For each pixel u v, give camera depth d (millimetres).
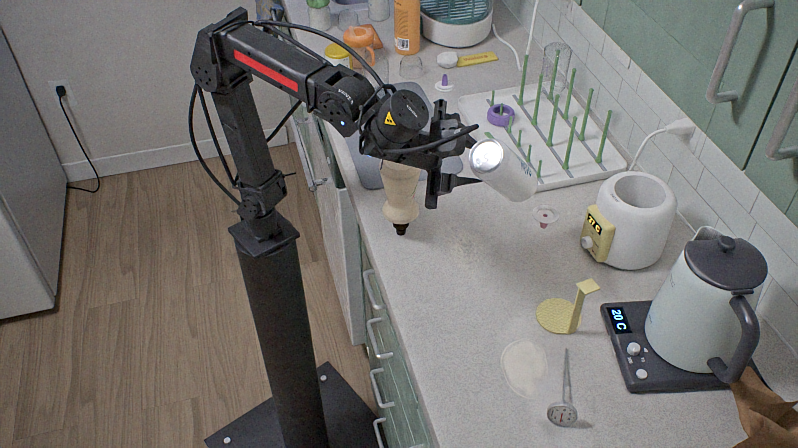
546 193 1410
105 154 2821
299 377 1646
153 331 2308
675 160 1341
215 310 2368
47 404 2115
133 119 2750
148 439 2029
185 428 2054
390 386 1602
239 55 1057
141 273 2492
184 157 2918
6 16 2363
